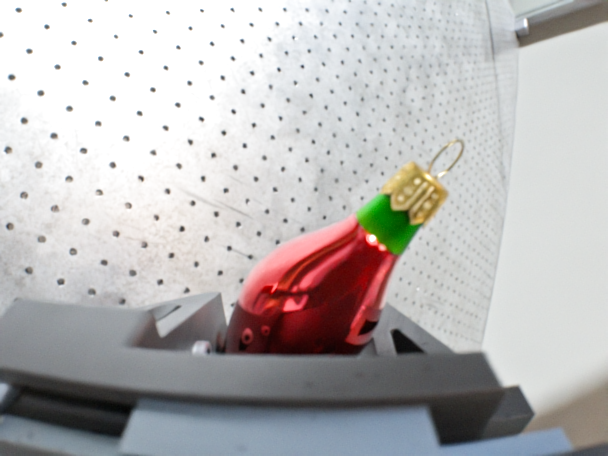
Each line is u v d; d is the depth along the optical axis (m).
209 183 0.293
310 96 0.375
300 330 0.065
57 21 0.208
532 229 0.679
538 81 0.799
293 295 0.066
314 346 0.066
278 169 0.341
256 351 0.071
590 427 0.448
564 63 0.752
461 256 0.596
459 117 0.601
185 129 0.278
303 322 0.065
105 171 0.237
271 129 0.335
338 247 0.067
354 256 0.066
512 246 0.700
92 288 0.230
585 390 0.480
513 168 0.770
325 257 0.068
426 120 0.524
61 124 0.215
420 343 0.078
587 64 0.700
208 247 0.292
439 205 0.063
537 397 0.536
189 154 0.281
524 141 0.773
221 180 0.300
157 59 0.261
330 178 0.387
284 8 0.348
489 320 0.673
